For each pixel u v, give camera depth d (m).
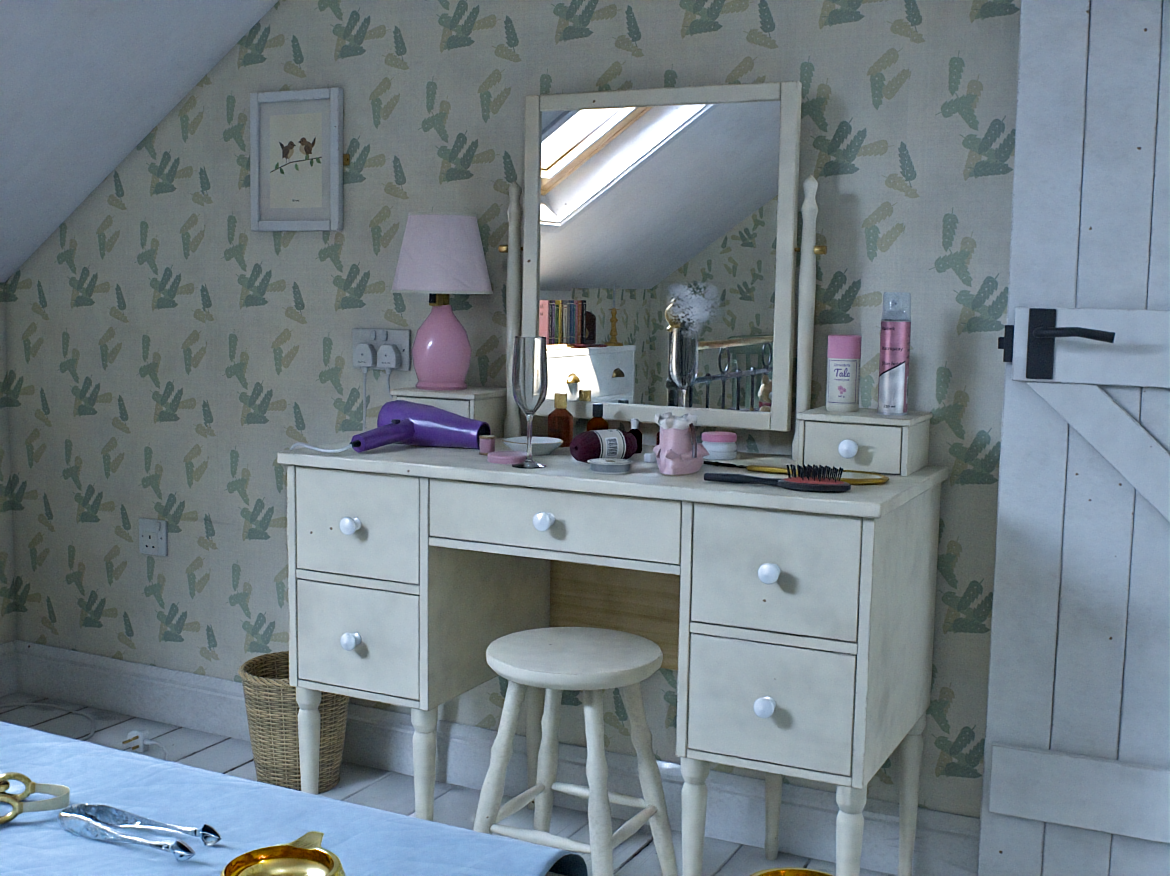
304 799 1.185
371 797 2.788
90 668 3.327
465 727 2.853
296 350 2.967
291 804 1.174
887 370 2.254
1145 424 2.109
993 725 2.260
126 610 3.273
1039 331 2.094
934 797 2.424
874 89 2.353
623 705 2.688
